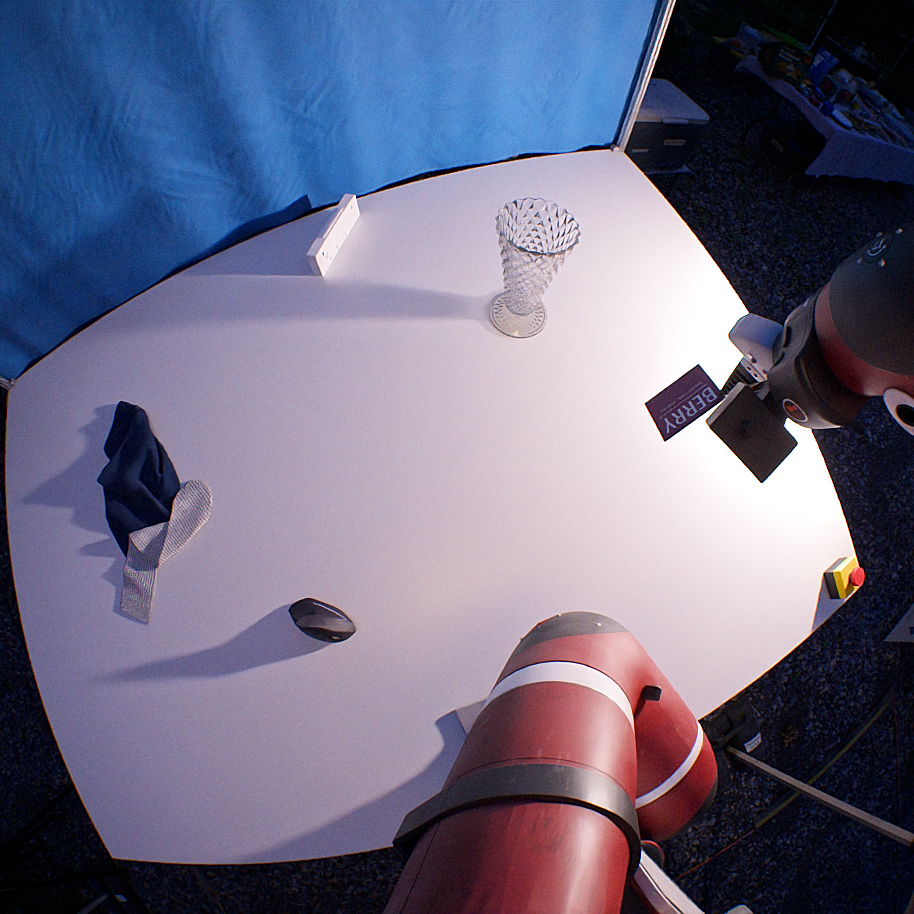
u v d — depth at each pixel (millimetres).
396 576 700
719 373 806
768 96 2552
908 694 1219
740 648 660
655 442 764
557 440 763
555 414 776
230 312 832
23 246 533
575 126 891
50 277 650
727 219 1933
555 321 827
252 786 585
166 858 508
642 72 724
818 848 1019
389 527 721
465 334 816
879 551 1445
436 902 86
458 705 644
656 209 928
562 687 226
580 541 717
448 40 592
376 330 817
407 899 94
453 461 751
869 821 456
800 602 679
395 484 740
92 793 534
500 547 714
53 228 549
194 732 608
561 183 939
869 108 1543
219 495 730
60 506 713
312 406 775
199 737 606
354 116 702
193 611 672
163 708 616
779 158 2081
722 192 2001
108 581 677
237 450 752
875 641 1320
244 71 503
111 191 581
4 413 1247
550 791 133
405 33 555
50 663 615
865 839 974
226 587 687
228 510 723
